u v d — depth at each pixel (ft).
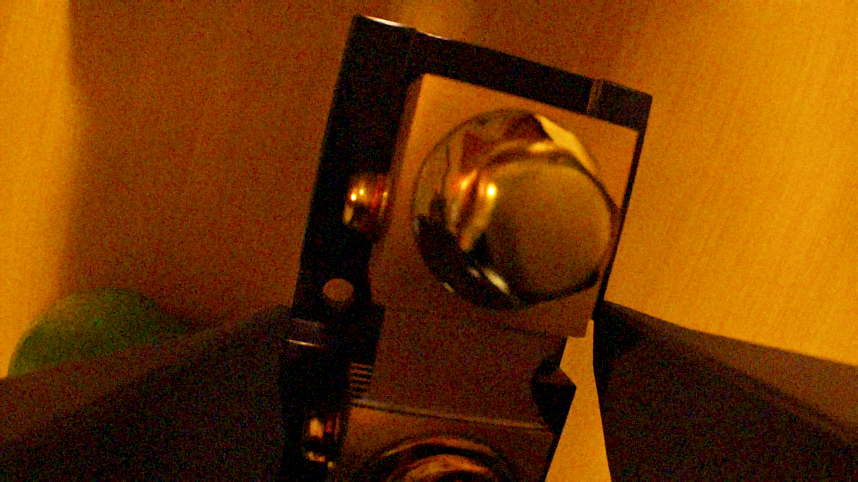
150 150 0.456
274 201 0.463
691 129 0.432
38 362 0.329
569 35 0.419
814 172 0.434
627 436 0.269
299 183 0.459
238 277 0.483
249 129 0.449
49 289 0.498
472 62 0.303
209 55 0.433
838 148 0.427
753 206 0.446
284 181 0.459
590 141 0.244
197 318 0.496
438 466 0.247
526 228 0.207
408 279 0.243
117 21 0.427
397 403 0.257
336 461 0.271
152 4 0.423
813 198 0.440
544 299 0.214
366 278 0.338
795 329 0.473
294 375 0.307
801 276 0.460
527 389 0.265
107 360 0.196
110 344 0.354
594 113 0.308
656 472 0.230
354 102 0.289
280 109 0.443
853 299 0.463
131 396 0.165
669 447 0.220
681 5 0.406
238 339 0.254
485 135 0.233
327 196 0.294
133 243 0.480
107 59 0.436
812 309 0.467
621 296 0.472
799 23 0.401
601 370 0.319
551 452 0.338
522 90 0.309
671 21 0.410
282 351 0.306
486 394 0.263
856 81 0.410
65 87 0.444
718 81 0.420
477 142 0.233
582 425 0.507
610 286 0.470
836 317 0.469
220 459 0.226
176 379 0.195
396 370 0.255
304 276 0.333
